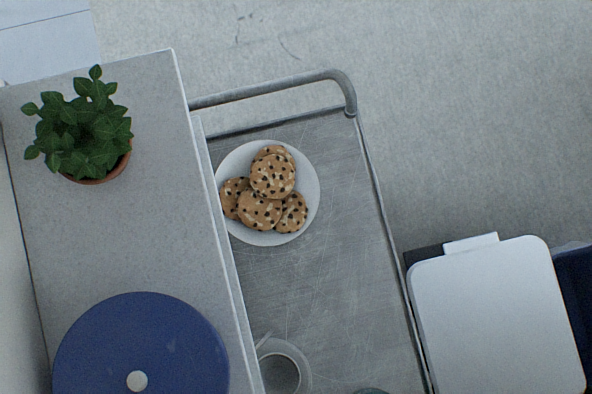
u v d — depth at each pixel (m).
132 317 0.891
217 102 1.658
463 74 2.612
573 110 2.600
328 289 1.696
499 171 2.573
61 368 0.884
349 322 1.688
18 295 0.907
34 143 0.891
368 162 1.721
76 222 0.977
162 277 0.969
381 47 2.622
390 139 2.584
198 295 0.967
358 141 1.736
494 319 1.928
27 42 2.617
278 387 1.657
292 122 1.739
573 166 2.577
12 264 0.913
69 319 0.962
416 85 2.607
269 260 1.703
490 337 1.922
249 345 1.276
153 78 1.000
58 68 2.607
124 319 0.890
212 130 2.584
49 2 2.634
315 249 1.706
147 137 0.991
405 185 2.566
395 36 2.627
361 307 1.692
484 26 2.633
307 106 2.596
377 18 2.634
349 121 1.742
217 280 0.969
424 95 2.603
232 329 0.962
